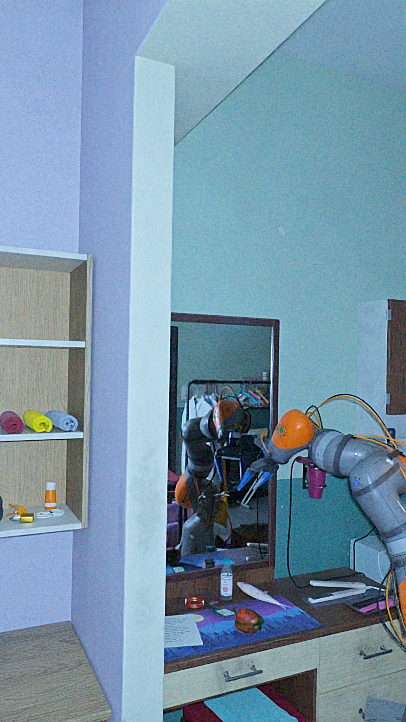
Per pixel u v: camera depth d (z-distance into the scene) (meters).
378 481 1.563
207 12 1.200
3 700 1.448
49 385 1.889
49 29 1.892
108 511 1.512
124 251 1.420
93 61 1.781
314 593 2.131
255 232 2.248
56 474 1.901
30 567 1.872
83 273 1.723
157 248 1.397
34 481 1.869
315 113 2.374
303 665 1.820
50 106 1.895
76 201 1.934
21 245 1.856
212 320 2.113
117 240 1.482
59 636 1.795
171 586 2.059
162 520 1.406
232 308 2.203
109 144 1.577
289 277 2.320
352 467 1.735
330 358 2.414
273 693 1.972
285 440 1.930
